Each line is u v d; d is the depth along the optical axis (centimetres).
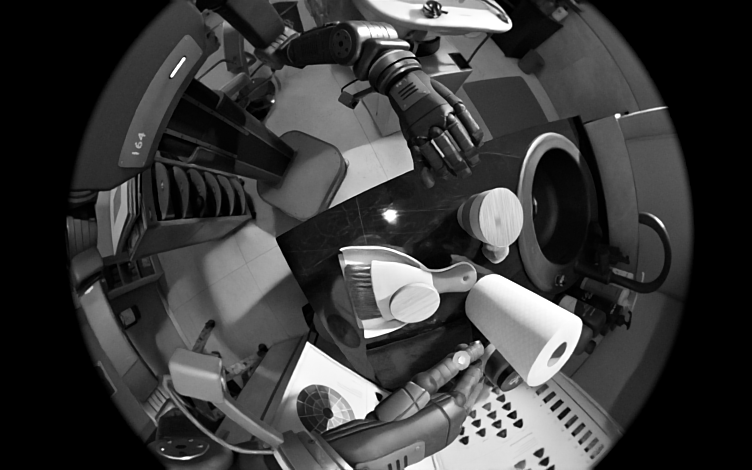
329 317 38.3
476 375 10.4
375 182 123.4
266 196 96.8
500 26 27.3
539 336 18.0
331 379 33.8
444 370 10.3
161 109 10.3
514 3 46.6
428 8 23.7
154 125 10.6
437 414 7.6
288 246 36.2
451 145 16.4
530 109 119.9
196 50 8.9
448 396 8.8
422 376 10.0
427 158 18.1
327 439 6.4
